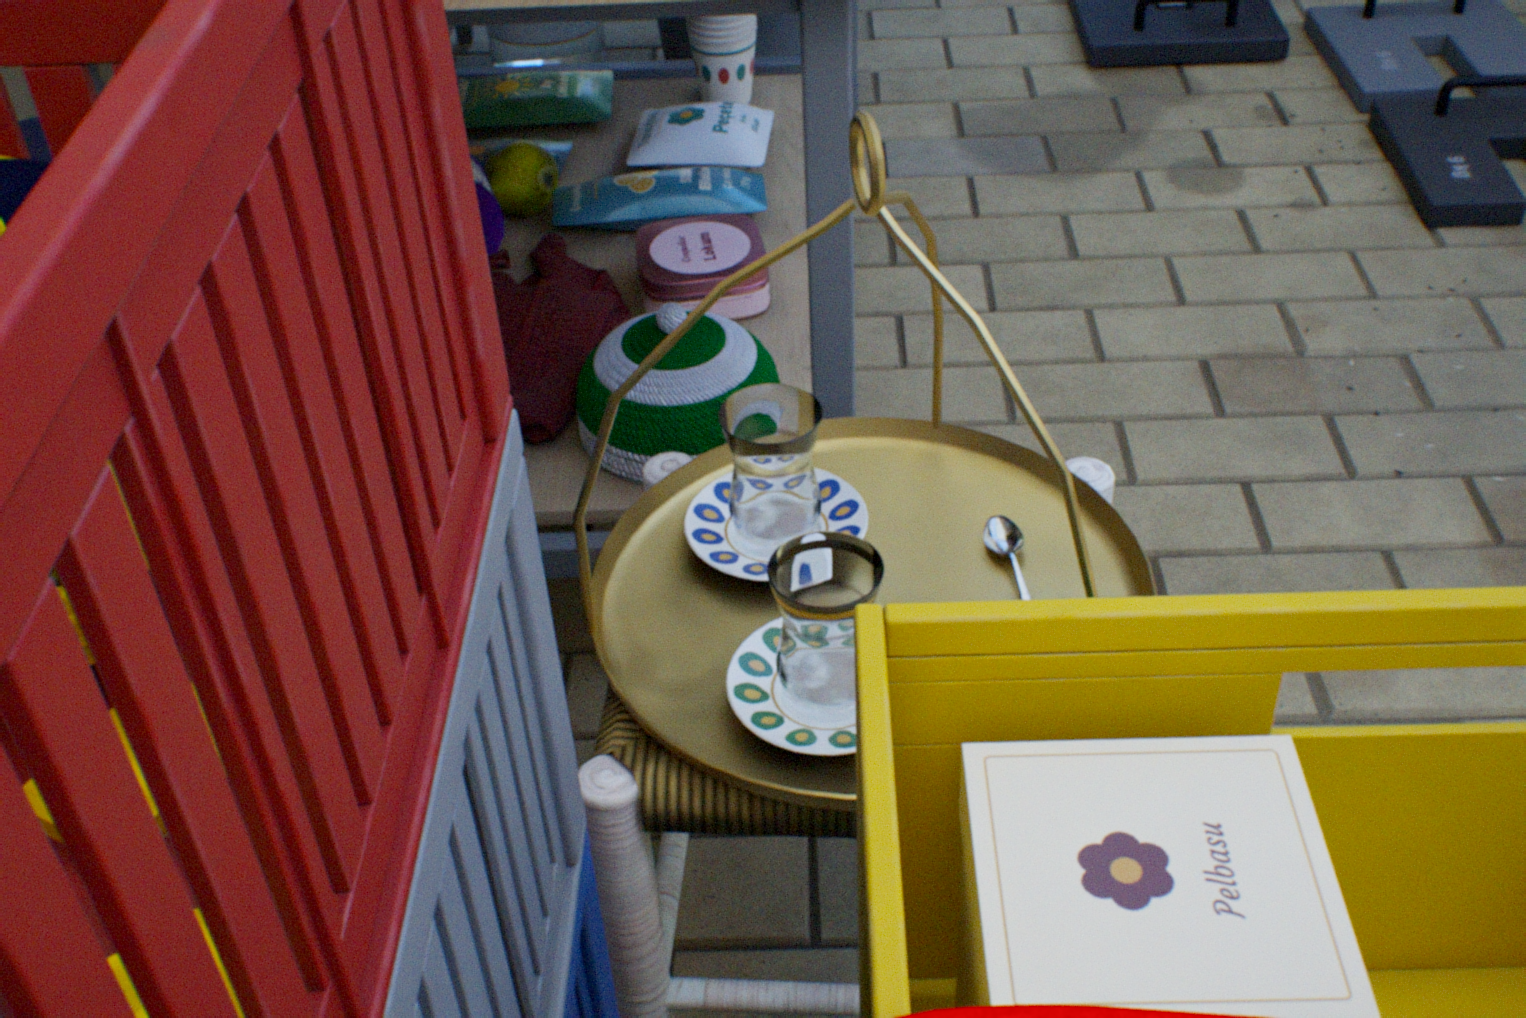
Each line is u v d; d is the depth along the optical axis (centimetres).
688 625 93.3
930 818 62.4
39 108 47.4
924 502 100.9
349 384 37.6
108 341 24.8
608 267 151.9
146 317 26.3
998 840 52.9
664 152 162.1
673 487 101.6
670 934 103.9
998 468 102.9
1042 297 177.6
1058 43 226.6
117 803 24.7
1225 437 157.3
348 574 37.4
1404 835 62.9
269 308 32.9
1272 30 218.0
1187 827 53.0
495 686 53.9
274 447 32.3
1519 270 177.8
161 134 25.8
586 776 85.5
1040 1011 42.9
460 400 49.8
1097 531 97.9
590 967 70.3
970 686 57.9
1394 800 61.7
